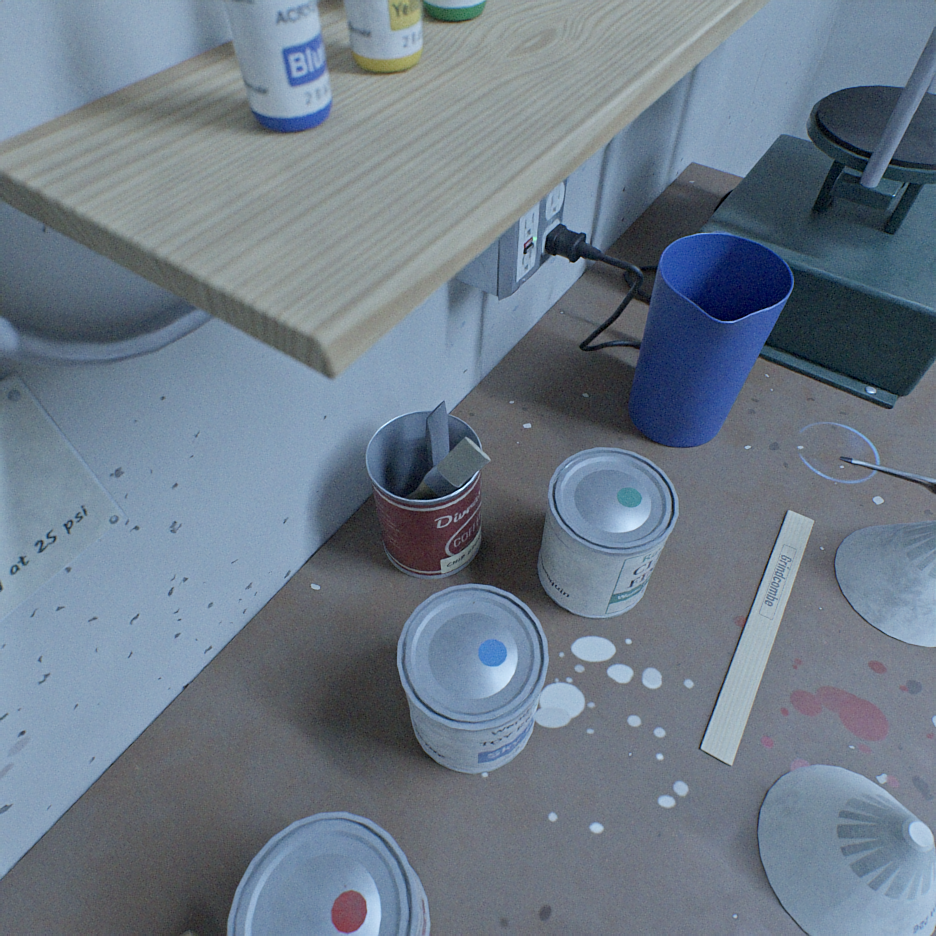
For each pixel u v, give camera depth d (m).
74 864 0.503
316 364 0.213
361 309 0.211
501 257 0.597
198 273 0.222
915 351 0.739
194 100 0.299
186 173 0.260
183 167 0.263
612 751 0.551
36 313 0.329
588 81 0.309
